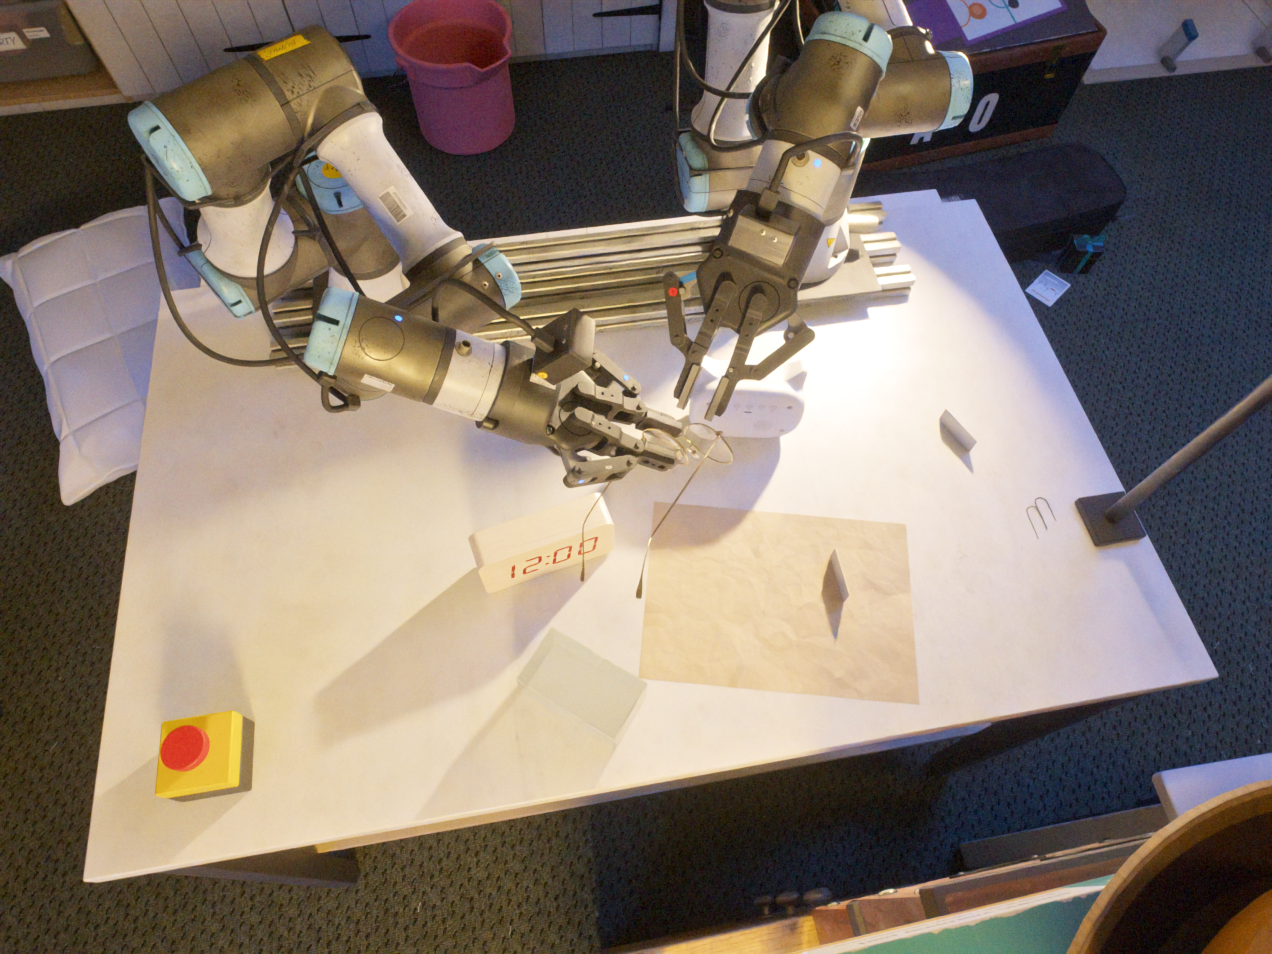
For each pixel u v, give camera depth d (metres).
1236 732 1.595
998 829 1.503
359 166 0.676
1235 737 1.590
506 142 2.362
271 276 0.831
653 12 2.446
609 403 0.682
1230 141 2.427
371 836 1.267
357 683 0.851
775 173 0.543
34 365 1.958
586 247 1.108
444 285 0.596
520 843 1.477
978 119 2.261
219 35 2.273
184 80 2.366
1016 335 1.089
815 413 1.023
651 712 0.843
